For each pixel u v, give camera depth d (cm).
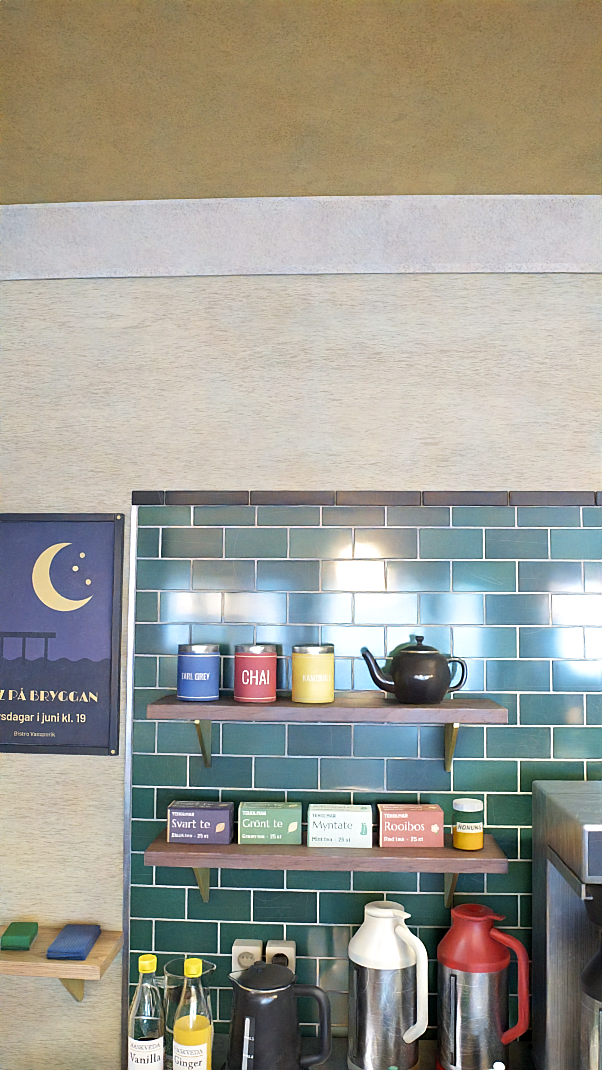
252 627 194.0
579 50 138.3
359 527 195.0
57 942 176.5
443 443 196.2
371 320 199.7
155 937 188.6
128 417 200.6
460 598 192.2
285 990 163.0
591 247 194.5
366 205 191.2
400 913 170.3
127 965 188.1
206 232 196.5
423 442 196.4
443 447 196.1
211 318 201.8
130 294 203.4
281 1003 161.8
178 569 196.1
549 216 191.0
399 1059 165.3
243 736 191.8
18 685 195.3
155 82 148.8
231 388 199.9
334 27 134.0
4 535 198.8
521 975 163.2
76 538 197.8
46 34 135.4
